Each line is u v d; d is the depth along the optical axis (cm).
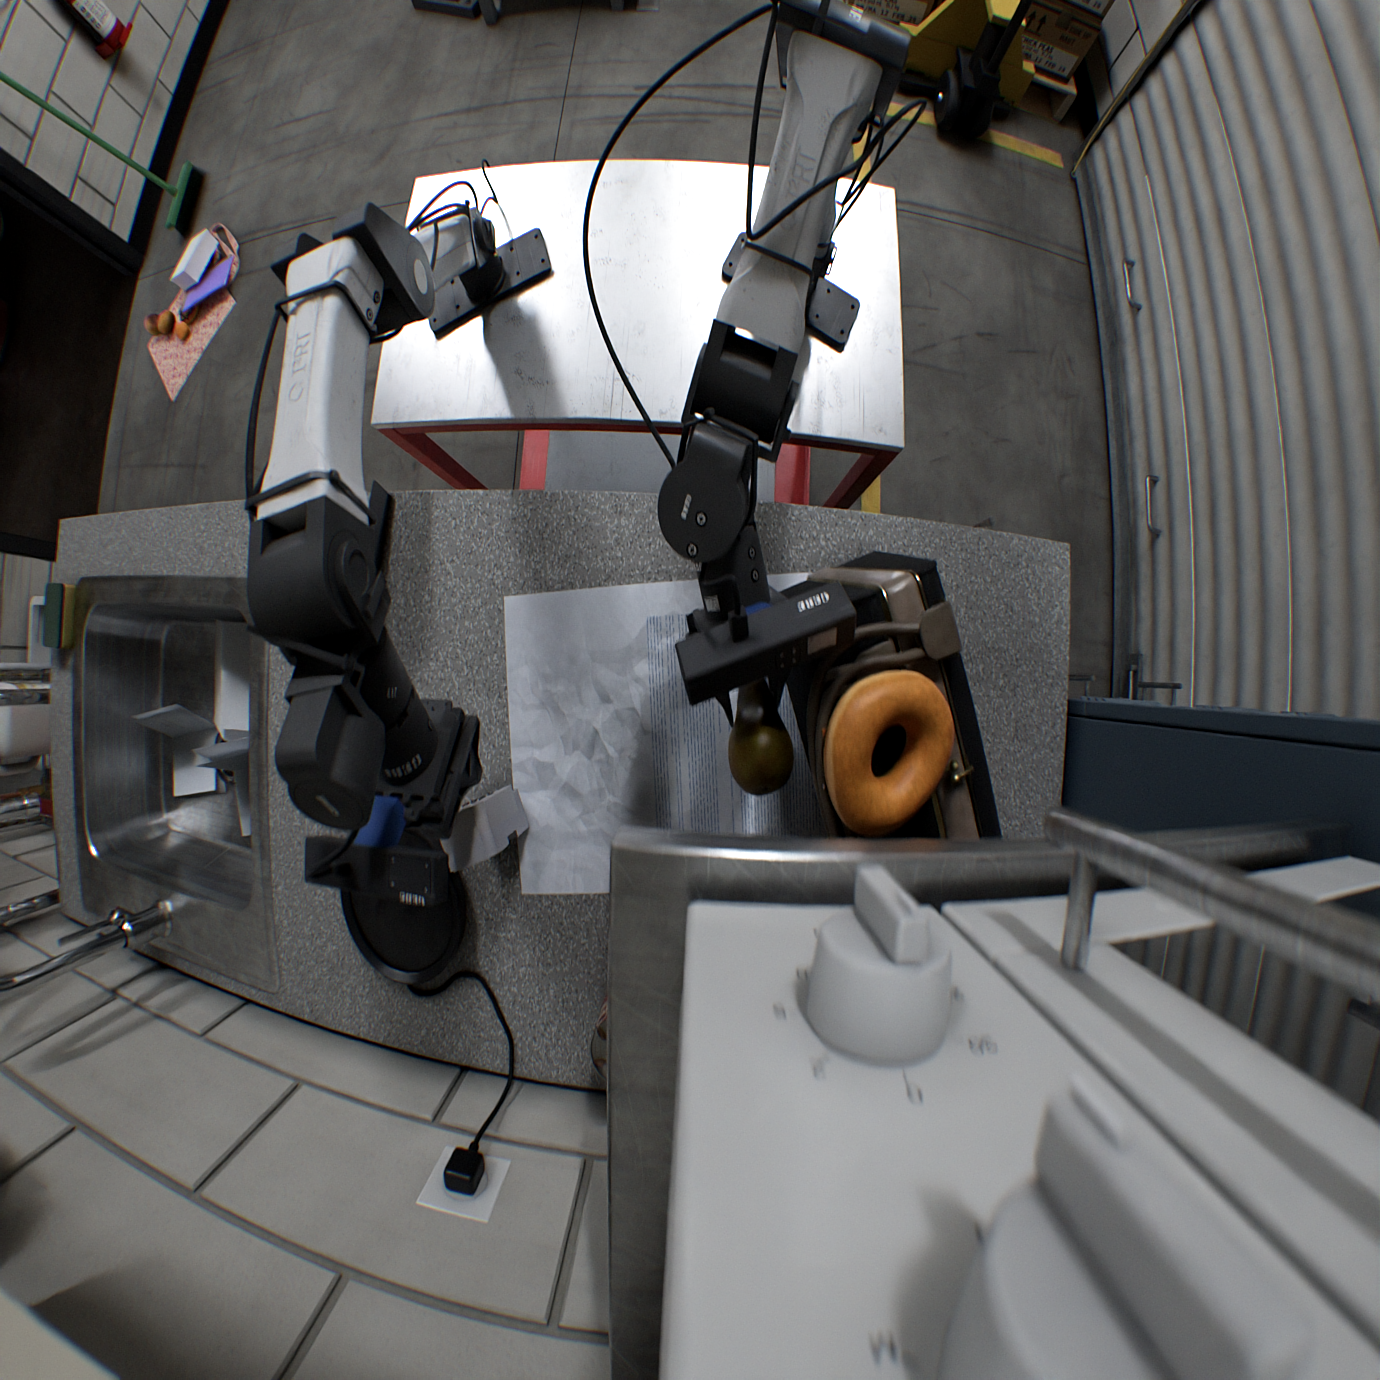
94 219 125.1
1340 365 70.0
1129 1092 9.7
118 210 134.8
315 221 153.3
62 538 62.3
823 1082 11.2
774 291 34.4
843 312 69.1
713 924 19.6
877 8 132.7
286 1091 50.6
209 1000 60.5
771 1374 5.1
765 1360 5.3
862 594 40.6
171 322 148.1
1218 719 39.1
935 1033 11.9
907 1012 11.6
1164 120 108.0
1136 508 142.8
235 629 71.7
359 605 30.4
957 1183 8.1
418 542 62.3
